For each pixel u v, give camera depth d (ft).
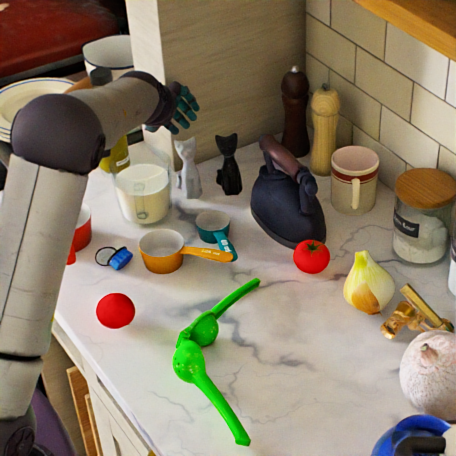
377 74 5.267
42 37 6.590
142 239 5.114
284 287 5.004
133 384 4.511
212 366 4.591
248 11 5.403
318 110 5.435
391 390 4.464
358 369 4.565
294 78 5.545
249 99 5.776
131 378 4.539
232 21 5.381
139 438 4.959
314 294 4.961
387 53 5.116
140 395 4.459
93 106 3.573
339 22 5.379
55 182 3.382
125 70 6.178
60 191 3.402
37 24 6.697
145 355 4.650
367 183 5.307
